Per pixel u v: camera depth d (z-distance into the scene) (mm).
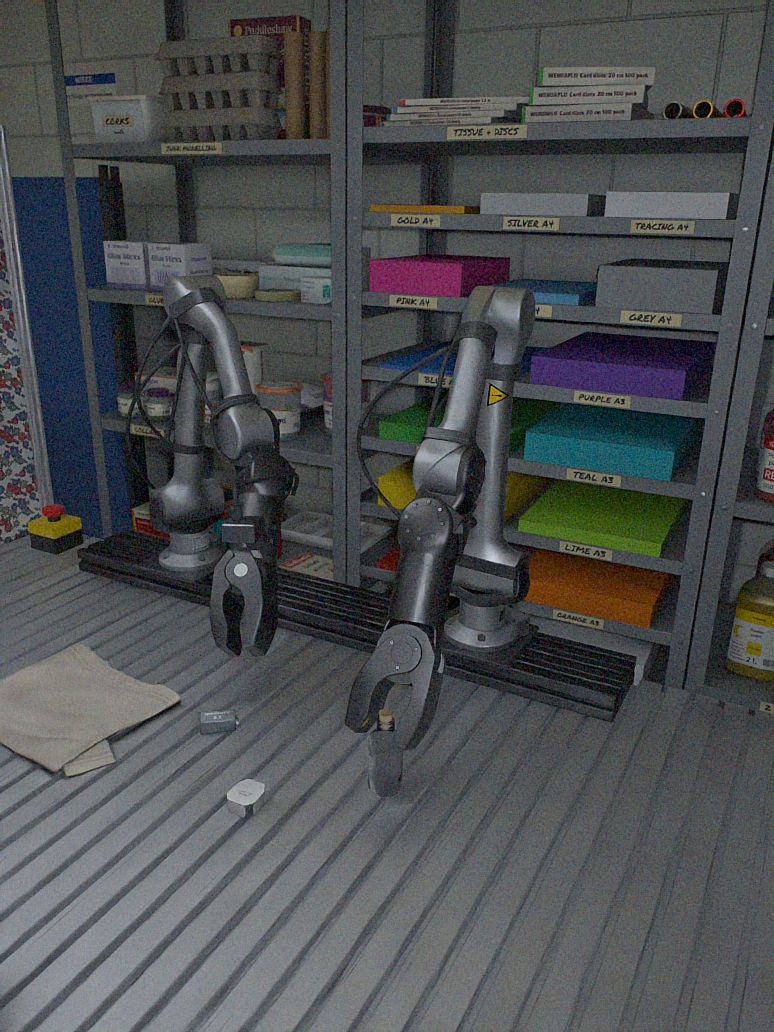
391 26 2043
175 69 1906
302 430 2184
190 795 949
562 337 2087
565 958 746
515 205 1599
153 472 2863
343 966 741
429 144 1701
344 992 709
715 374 1526
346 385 1892
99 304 2330
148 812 914
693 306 1511
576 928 777
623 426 1781
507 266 1922
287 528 2494
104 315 2334
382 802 954
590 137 1502
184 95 1901
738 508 1583
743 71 1745
